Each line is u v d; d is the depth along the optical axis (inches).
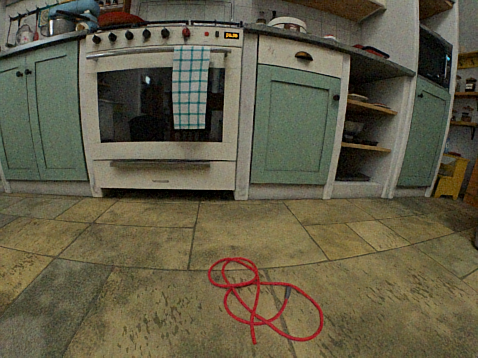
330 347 11.04
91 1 27.32
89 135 29.45
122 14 23.69
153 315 13.54
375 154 46.00
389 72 34.53
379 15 37.59
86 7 27.38
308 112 34.36
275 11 41.93
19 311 9.93
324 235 27.16
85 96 28.80
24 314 9.90
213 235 26.55
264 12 43.44
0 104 25.50
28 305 10.82
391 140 39.96
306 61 30.68
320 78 31.96
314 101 33.72
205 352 11.01
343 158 60.86
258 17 43.89
